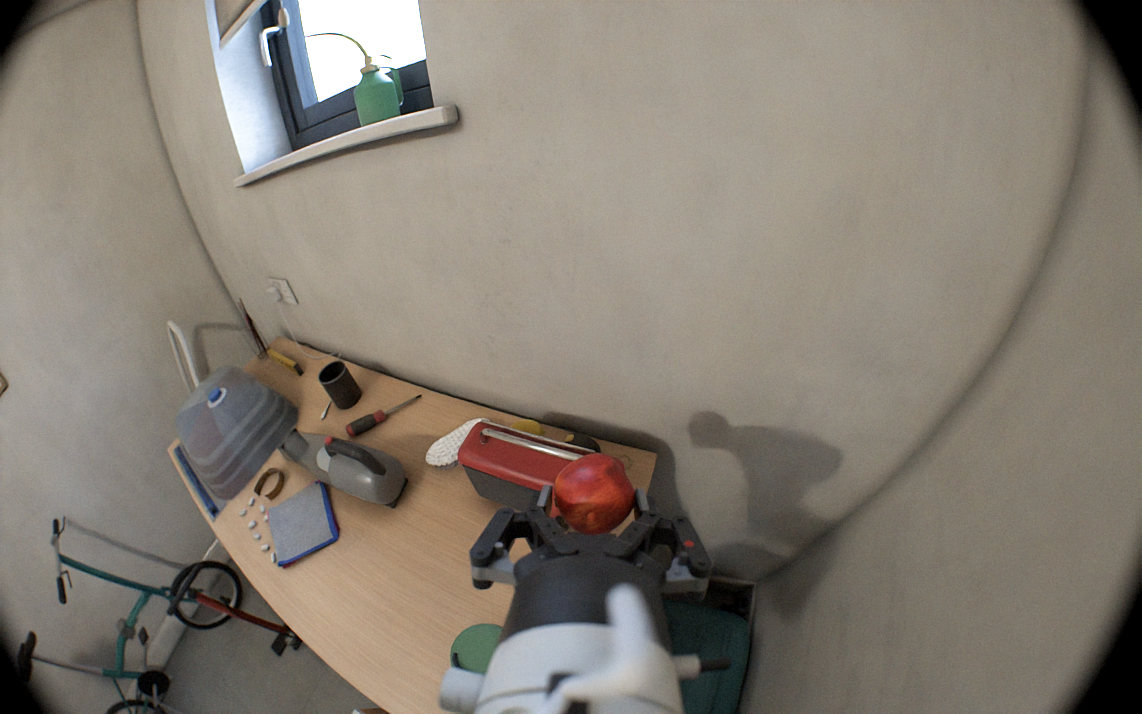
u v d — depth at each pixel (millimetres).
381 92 467
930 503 346
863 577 455
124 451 725
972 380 305
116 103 416
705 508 775
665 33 257
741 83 262
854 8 157
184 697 526
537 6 273
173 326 804
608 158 371
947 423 354
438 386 858
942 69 142
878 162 243
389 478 572
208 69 428
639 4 244
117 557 585
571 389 664
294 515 565
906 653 243
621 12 255
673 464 701
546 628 101
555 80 328
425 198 500
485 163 429
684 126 316
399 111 520
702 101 291
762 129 284
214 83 455
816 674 433
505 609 460
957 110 157
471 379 775
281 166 523
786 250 354
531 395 726
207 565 889
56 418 410
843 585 511
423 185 485
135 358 786
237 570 1158
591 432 732
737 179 329
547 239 474
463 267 566
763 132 285
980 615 149
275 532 525
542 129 374
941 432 366
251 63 504
